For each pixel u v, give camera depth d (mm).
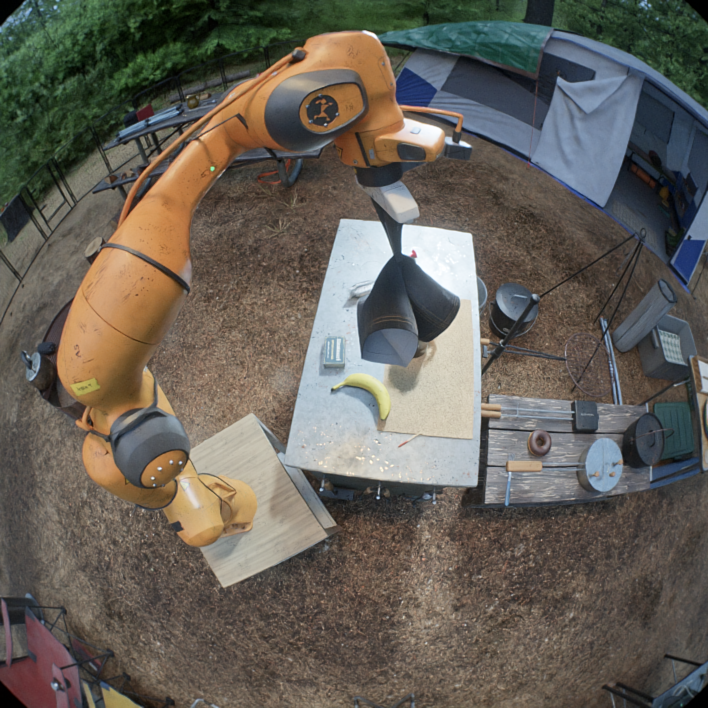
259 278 2098
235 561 799
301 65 219
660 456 894
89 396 243
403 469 826
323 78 222
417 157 324
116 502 1431
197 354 1860
